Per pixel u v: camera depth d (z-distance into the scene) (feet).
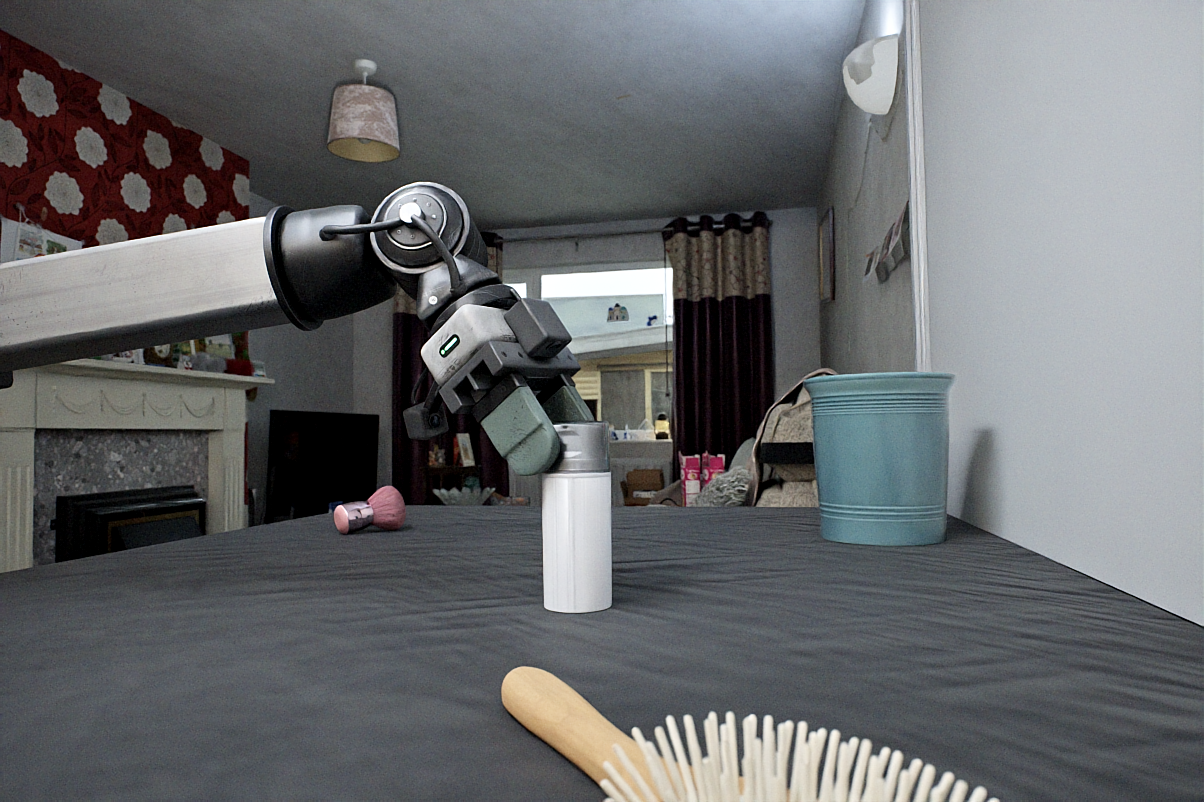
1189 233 1.422
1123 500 1.711
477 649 1.337
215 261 1.781
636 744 0.801
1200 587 1.414
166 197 11.529
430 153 13.207
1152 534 1.586
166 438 11.331
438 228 1.732
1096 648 1.287
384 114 9.777
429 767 0.861
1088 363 1.879
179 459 11.574
